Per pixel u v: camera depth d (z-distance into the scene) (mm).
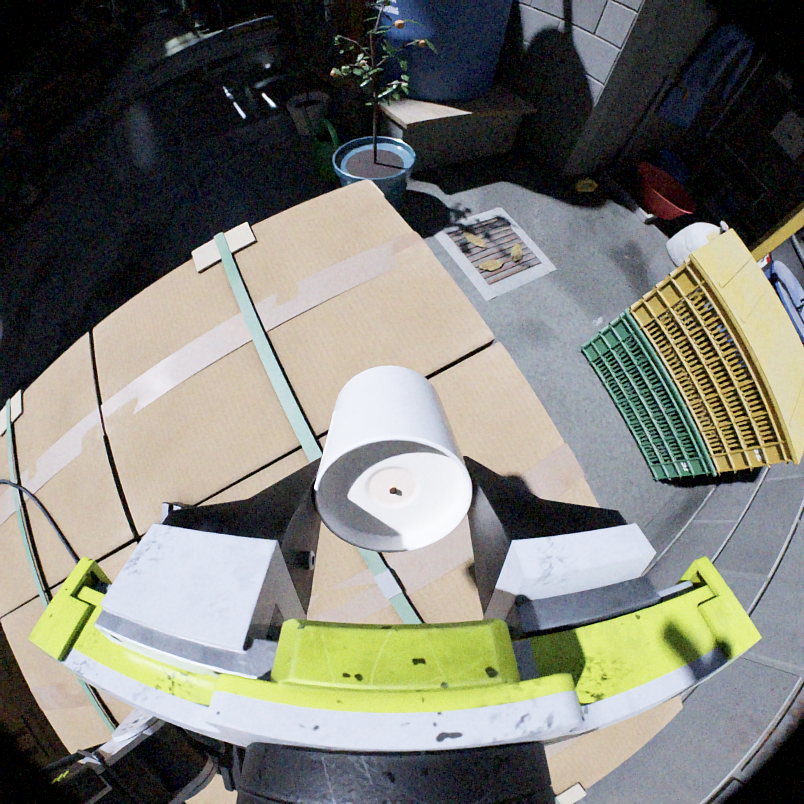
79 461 330
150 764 94
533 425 368
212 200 1266
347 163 1041
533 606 62
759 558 413
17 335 1063
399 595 310
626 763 246
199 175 1326
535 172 1387
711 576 57
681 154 1543
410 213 1251
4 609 241
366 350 384
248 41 2105
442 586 320
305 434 349
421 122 1000
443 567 325
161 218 1242
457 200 1286
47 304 1113
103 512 316
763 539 443
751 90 768
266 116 1485
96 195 1331
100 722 219
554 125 1175
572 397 1070
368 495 114
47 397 350
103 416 348
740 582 415
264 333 386
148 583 52
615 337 920
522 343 1113
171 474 337
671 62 645
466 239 1225
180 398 361
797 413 439
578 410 1059
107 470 330
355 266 413
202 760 124
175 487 333
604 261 1247
